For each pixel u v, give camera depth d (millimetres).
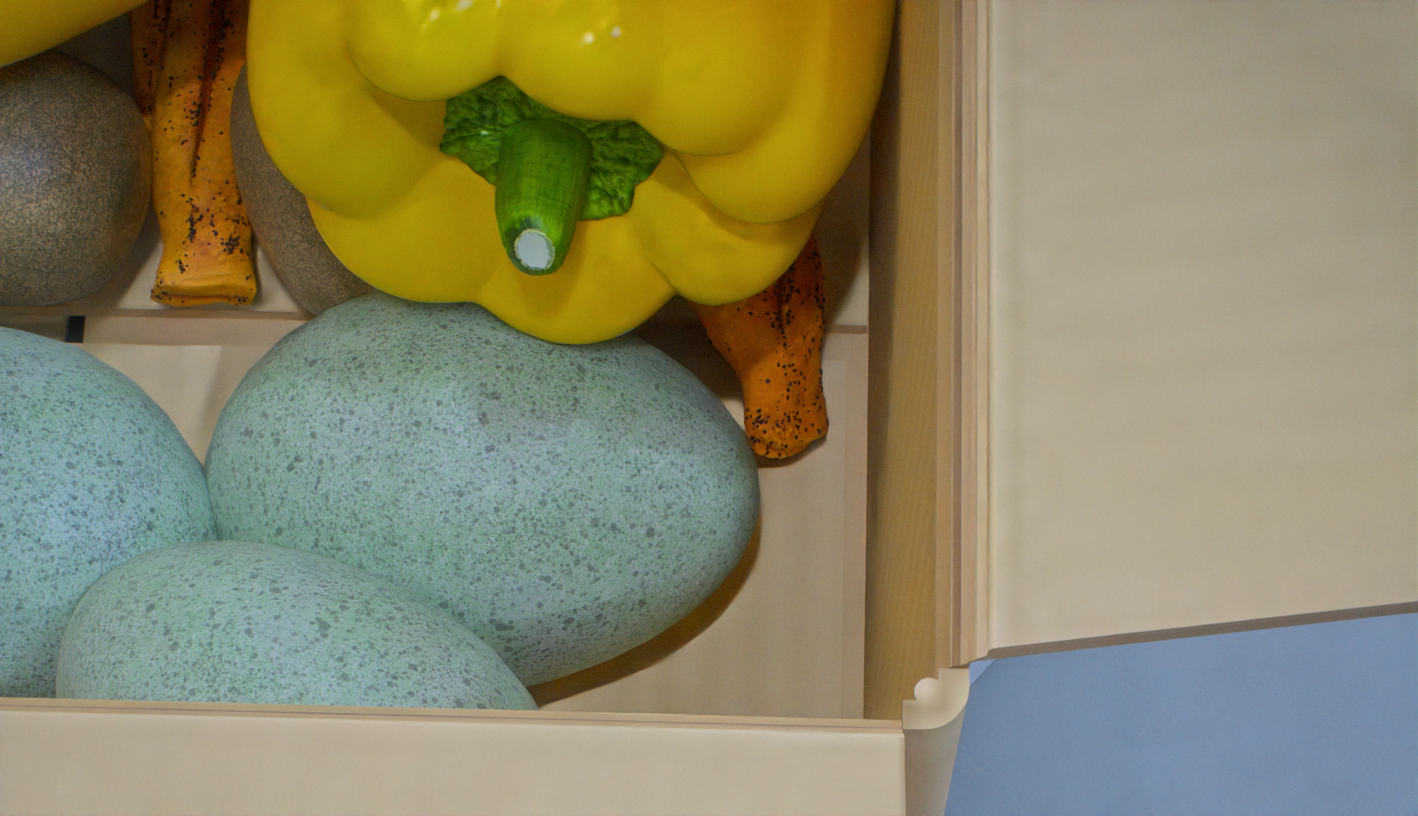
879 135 588
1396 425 381
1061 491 393
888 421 531
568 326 542
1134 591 387
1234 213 395
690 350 613
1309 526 382
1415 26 393
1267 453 385
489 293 545
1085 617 388
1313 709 599
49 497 541
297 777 386
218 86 601
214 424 605
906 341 484
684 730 391
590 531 546
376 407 544
